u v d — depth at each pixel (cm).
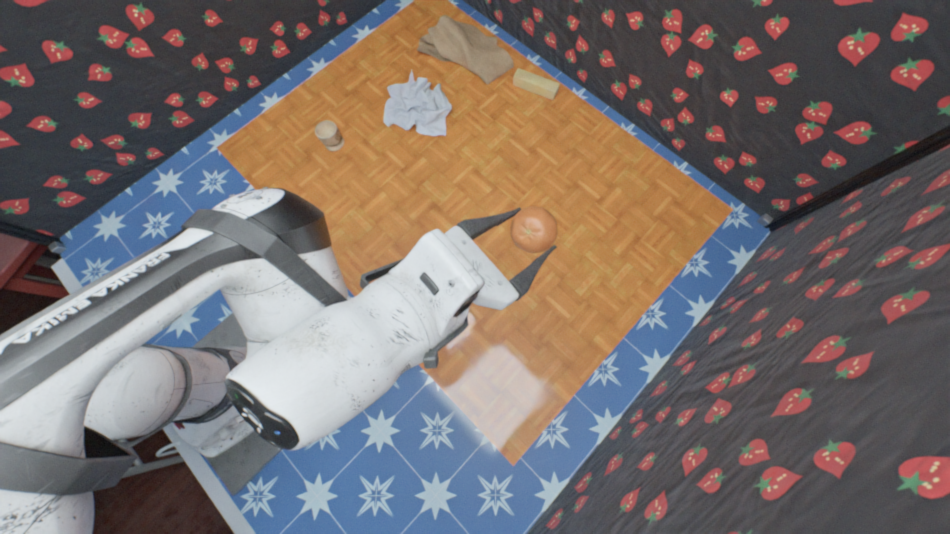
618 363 73.8
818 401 34.8
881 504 24.1
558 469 68.4
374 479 68.5
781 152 68.9
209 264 24.3
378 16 102.1
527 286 40.2
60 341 18.9
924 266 36.8
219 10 76.9
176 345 76.5
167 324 23.0
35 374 18.1
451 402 72.2
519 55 96.9
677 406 56.0
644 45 73.5
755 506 31.6
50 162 73.6
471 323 76.5
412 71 96.0
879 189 56.3
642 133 89.4
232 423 66.1
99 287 22.2
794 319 48.3
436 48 94.2
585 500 57.1
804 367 39.8
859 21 49.0
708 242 80.9
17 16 58.1
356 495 67.8
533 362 73.9
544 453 69.2
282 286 28.2
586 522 52.0
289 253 27.4
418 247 29.0
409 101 90.9
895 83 50.7
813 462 30.4
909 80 49.5
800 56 56.3
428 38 95.2
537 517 66.2
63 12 61.3
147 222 85.0
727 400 46.7
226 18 78.8
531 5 86.9
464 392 72.5
